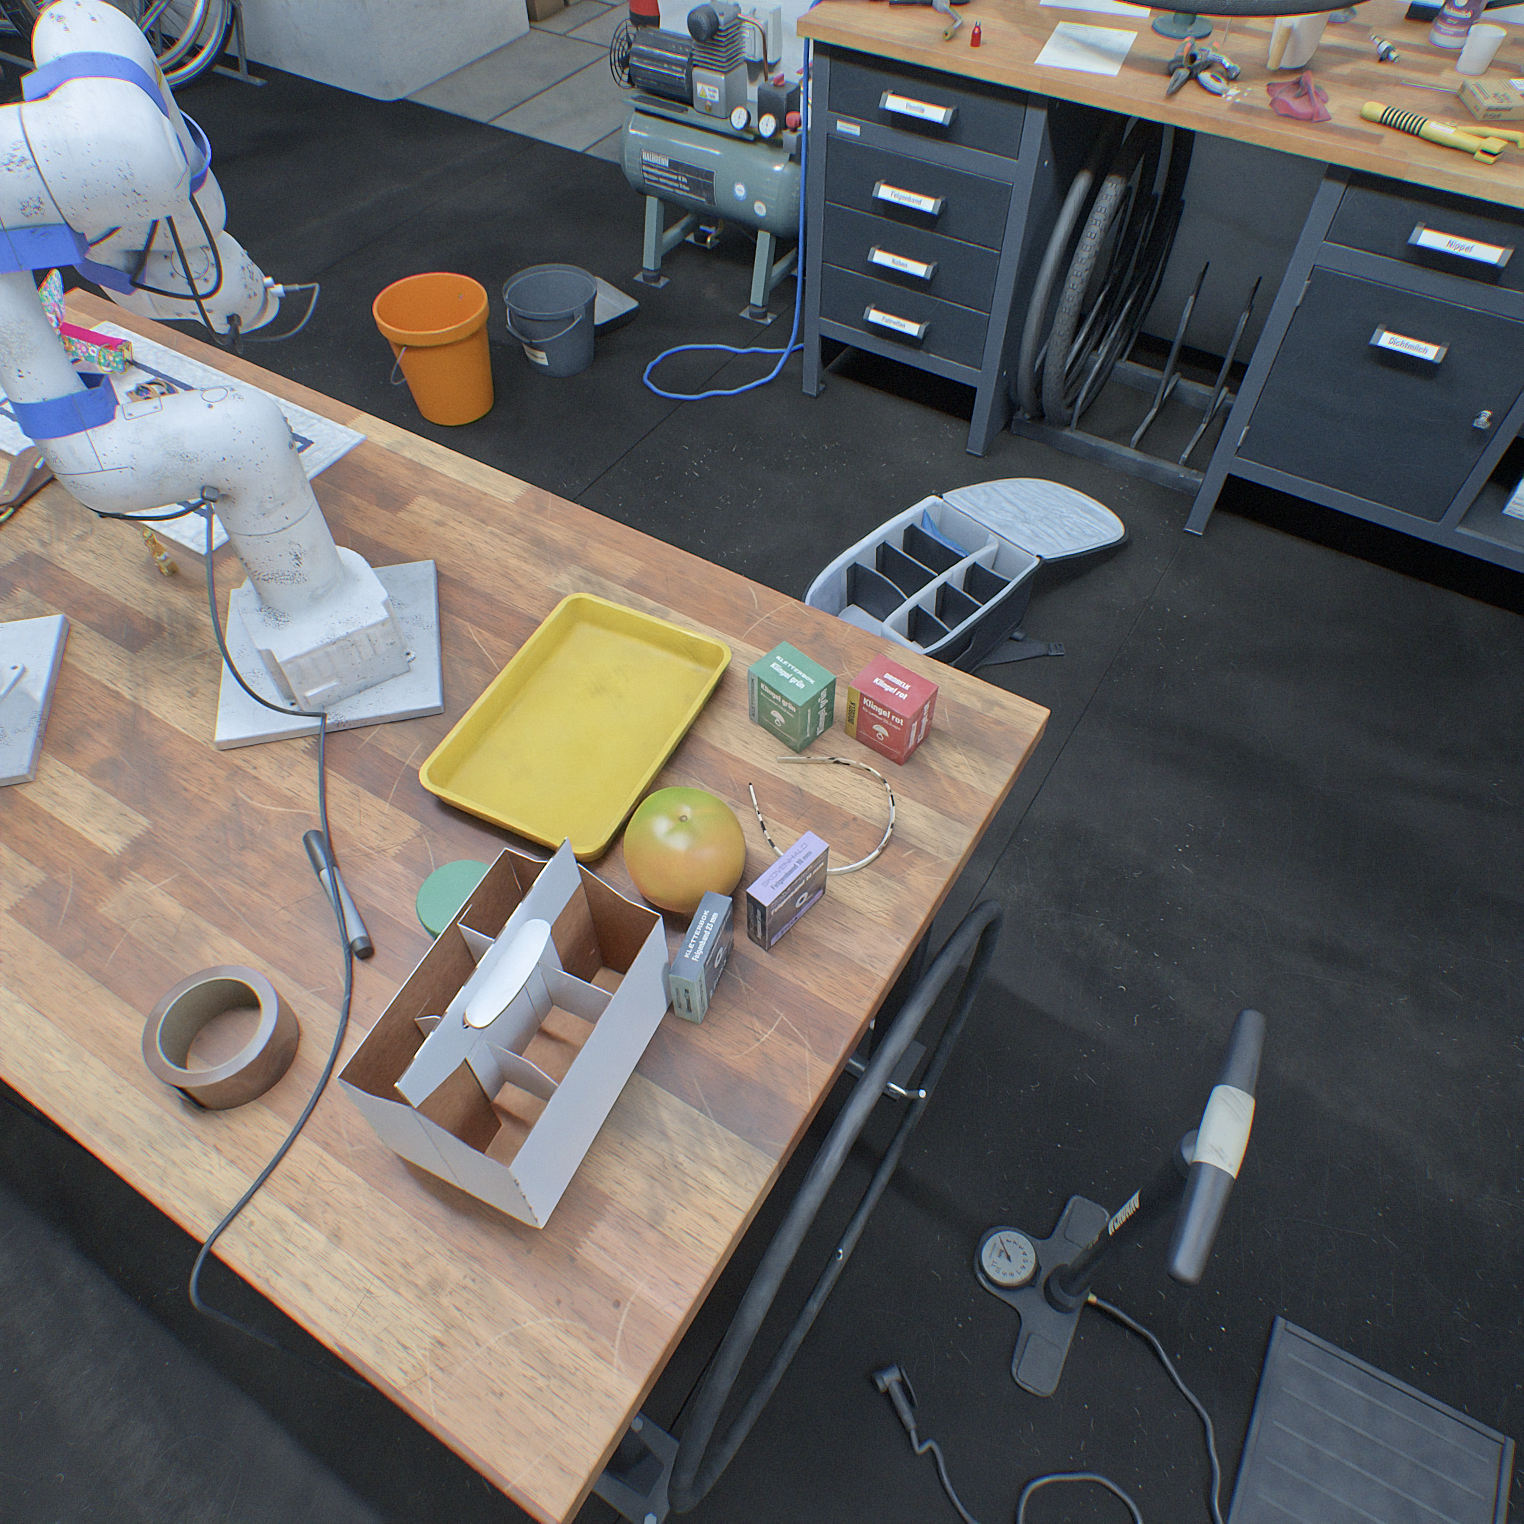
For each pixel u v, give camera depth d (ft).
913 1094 2.874
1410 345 6.245
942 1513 4.420
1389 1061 5.568
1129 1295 4.908
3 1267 4.991
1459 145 5.678
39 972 2.871
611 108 12.444
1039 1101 5.447
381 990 2.837
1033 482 8.084
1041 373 9.038
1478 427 6.327
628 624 3.545
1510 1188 5.186
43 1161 5.281
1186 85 6.225
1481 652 7.288
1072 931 6.025
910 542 7.403
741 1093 2.668
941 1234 5.068
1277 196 8.338
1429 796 6.573
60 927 2.952
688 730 3.362
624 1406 2.266
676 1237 2.467
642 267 10.320
